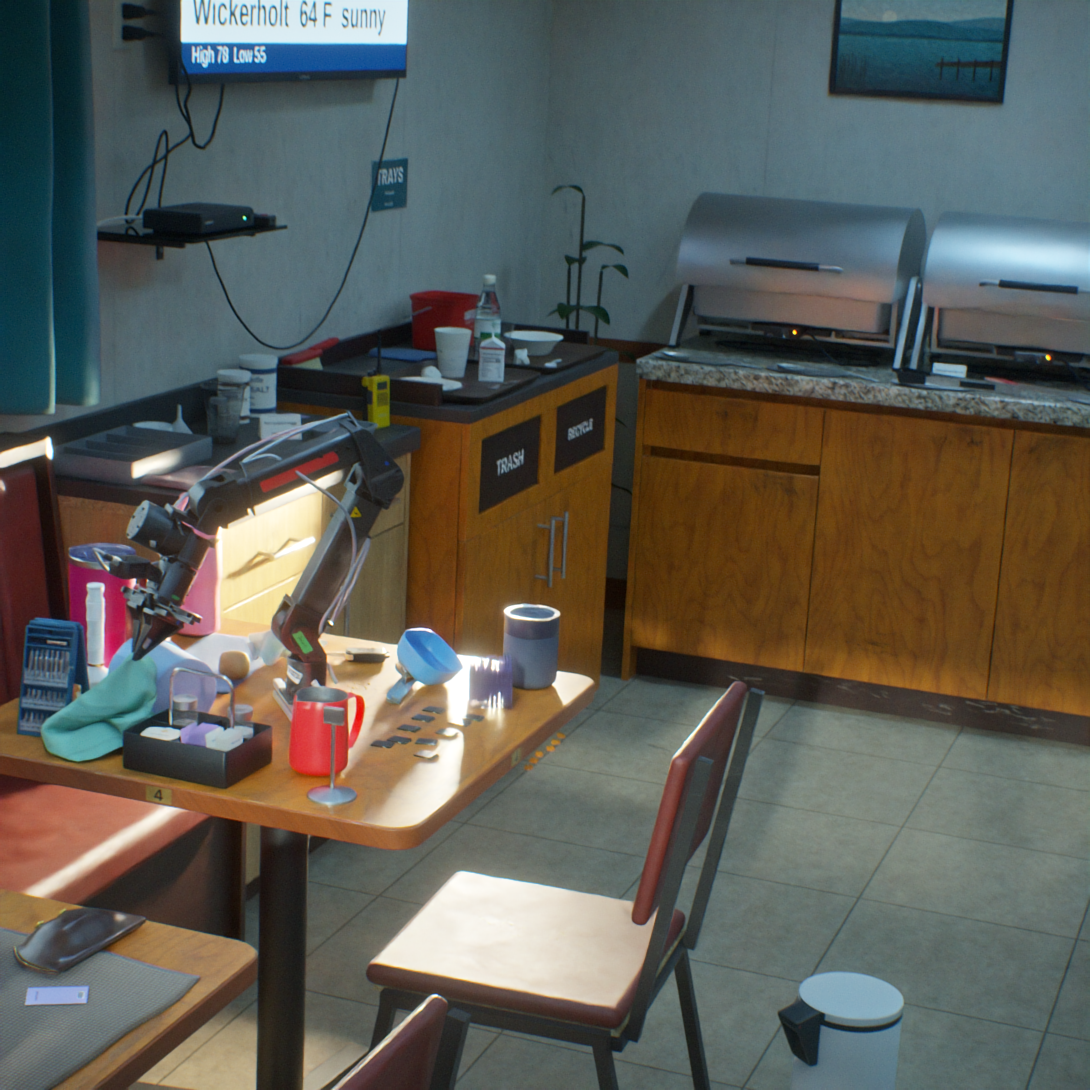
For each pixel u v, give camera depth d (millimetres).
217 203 4597
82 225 3818
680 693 5854
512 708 3320
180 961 2399
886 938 4348
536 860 4658
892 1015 3412
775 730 5588
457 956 3122
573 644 5526
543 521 5184
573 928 3236
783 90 6111
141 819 3591
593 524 5549
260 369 4651
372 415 4592
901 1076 3780
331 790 2909
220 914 3954
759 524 5704
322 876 4518
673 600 5841
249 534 4016
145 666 3083
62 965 2341
